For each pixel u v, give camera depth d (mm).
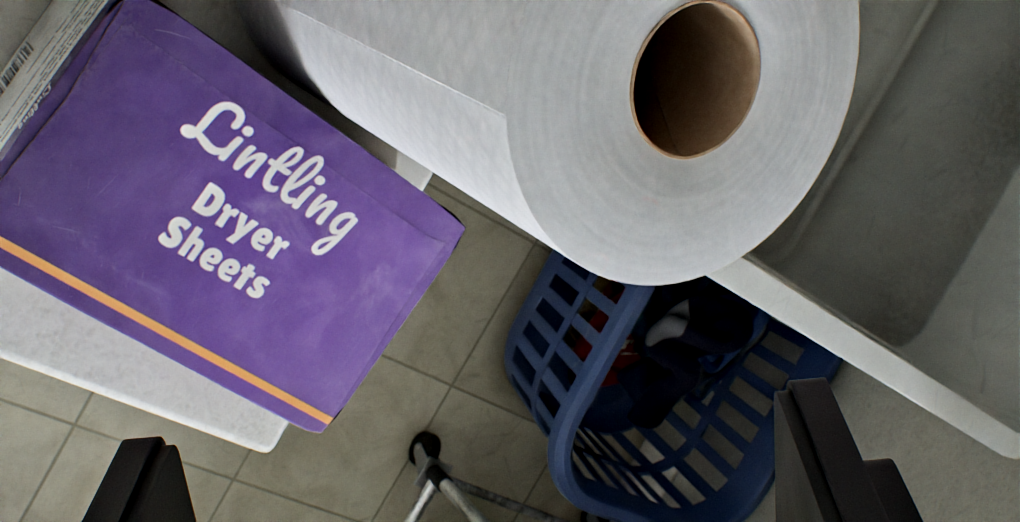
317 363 517
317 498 1732
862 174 1228
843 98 392
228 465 1647
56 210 444
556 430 1559
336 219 499
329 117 562
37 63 455
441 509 1846
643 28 347
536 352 1704
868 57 1224
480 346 1784
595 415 1919
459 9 354
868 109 1246
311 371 516
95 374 547
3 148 434
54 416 1507
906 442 1676
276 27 487
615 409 1936
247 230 482
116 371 552
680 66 402
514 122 336
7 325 521
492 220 1725
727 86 383
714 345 1583
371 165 500
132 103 445
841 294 1188
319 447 1707
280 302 499
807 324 826
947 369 1080
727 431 1830
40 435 1506
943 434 1641
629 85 351
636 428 1913
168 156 458
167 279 473
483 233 1724
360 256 510
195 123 459
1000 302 1079
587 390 1547
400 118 406
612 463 1787
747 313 1591
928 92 1210
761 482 1768
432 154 399
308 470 1710
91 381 548
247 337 497
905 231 1171
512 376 1771
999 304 1079
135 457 176
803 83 382
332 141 488
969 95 1177
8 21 483
